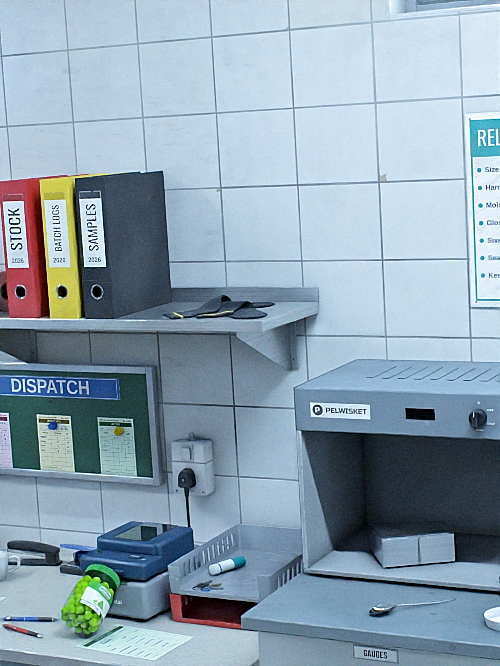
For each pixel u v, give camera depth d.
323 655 2.742
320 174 3.262
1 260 3.700
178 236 3.454
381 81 3.162
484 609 2.716
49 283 3.278
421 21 3.100
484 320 3.140
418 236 3.179
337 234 3.266
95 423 3.627
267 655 2.799
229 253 3.398
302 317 3.230
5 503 3.817
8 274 3.325
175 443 3.492
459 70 3.079
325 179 3.258
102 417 3.614
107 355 3.598
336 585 2.907
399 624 2.662
